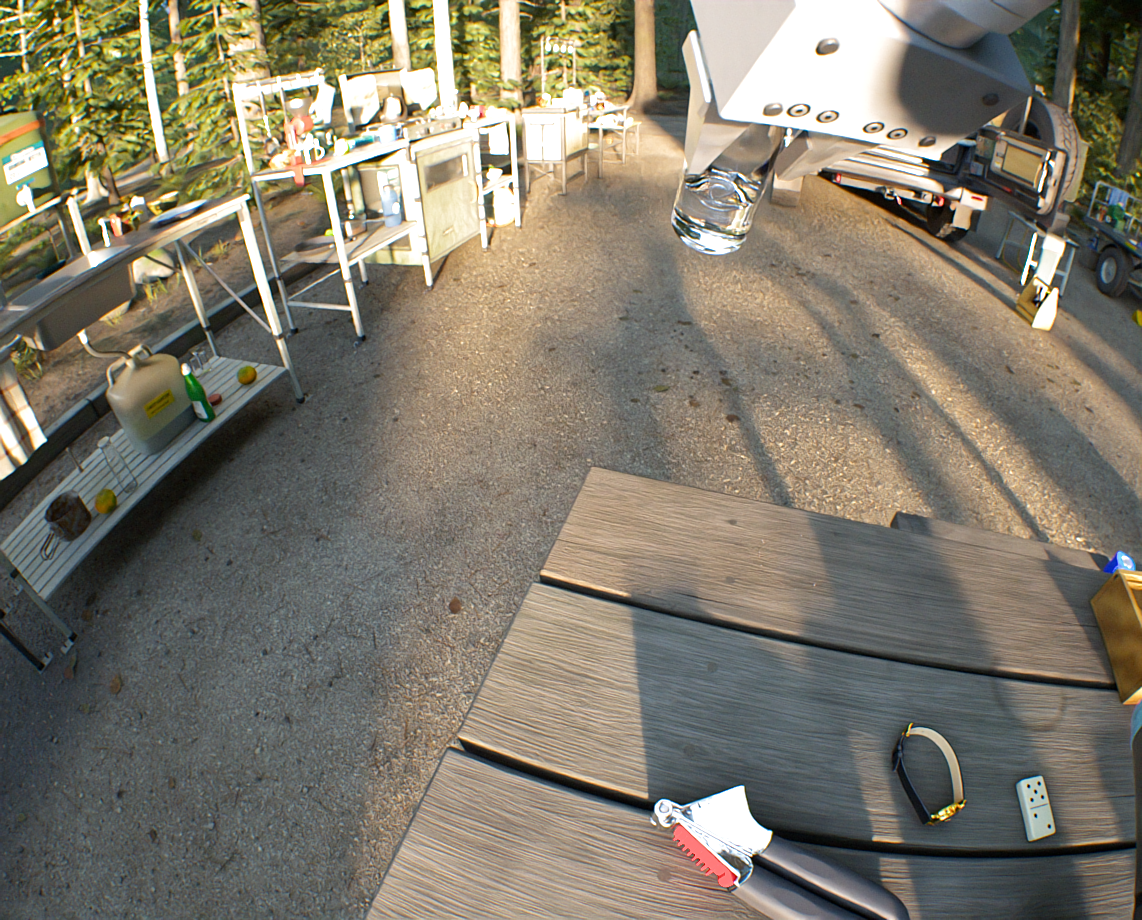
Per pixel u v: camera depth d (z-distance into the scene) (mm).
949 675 350
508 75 8407
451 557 1401
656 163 5968
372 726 1028
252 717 1010
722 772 311
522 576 1357
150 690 1016
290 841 811
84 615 1147
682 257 3196
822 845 288
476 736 332
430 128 2490
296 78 1957
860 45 108
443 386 2046
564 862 269
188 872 708
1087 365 2387
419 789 930
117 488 1332
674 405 1941
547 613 411
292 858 785
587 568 445
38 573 1044
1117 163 5946
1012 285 3339
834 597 416
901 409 1947
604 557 454
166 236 1203
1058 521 1453
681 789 304
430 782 305
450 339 2348
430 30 6679
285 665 1124
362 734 1012
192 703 1012
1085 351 2538
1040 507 1509
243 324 2614
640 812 293
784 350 2282
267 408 1954
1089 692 314
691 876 260
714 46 141
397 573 1355
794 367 2169
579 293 2728
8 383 796
